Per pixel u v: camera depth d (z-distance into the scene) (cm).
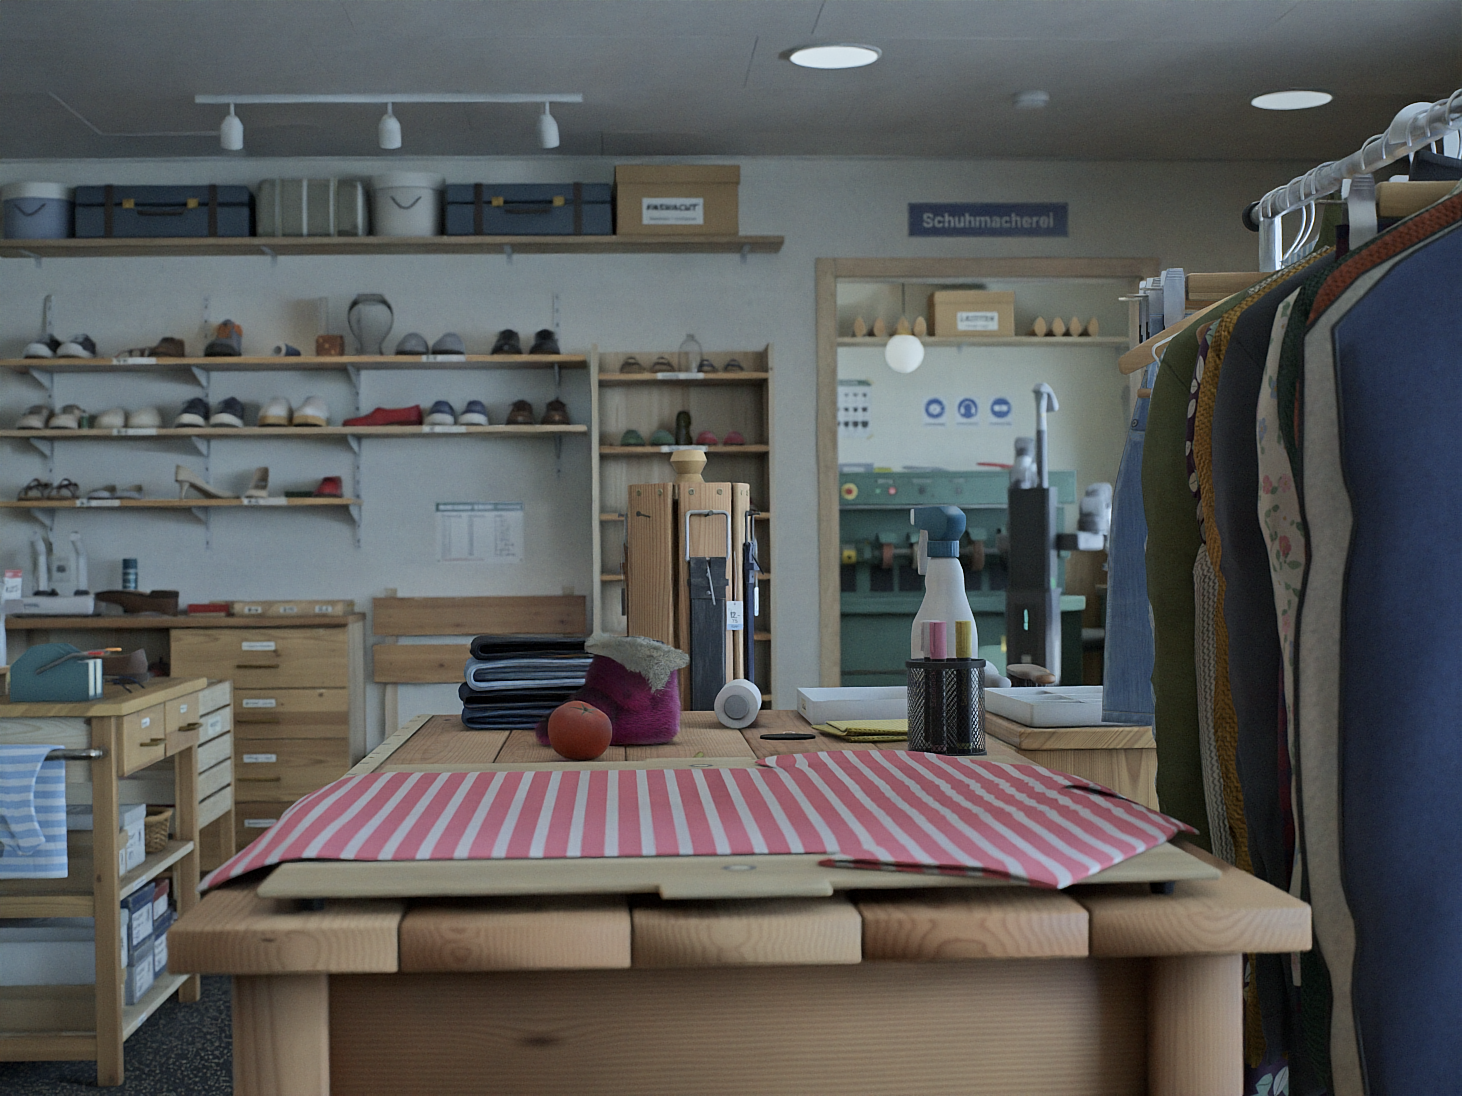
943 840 135.0
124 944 451.1
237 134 601.7
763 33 537.9
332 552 702.0
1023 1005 126.3
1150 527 190.2
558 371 704.9
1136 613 216.7
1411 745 130.8
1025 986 126.3
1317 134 676.7
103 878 425.7
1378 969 131.8
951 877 123.2
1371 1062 132.2
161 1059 448.8
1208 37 545.2
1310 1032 153.5
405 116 636.8
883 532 1039.1
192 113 627.5
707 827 142.4
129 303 698.3
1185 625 188.0
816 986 125.6
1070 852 129.1
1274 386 156.8
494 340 705.1
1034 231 715.0
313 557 701.6
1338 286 147.0
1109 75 589.4
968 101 624.0
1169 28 535.4
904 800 156.2
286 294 701.3
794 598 710.6
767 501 690.9
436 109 627.2
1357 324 132.2
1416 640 130.9
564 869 127.4
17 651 681.7
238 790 654.6
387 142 604.8
